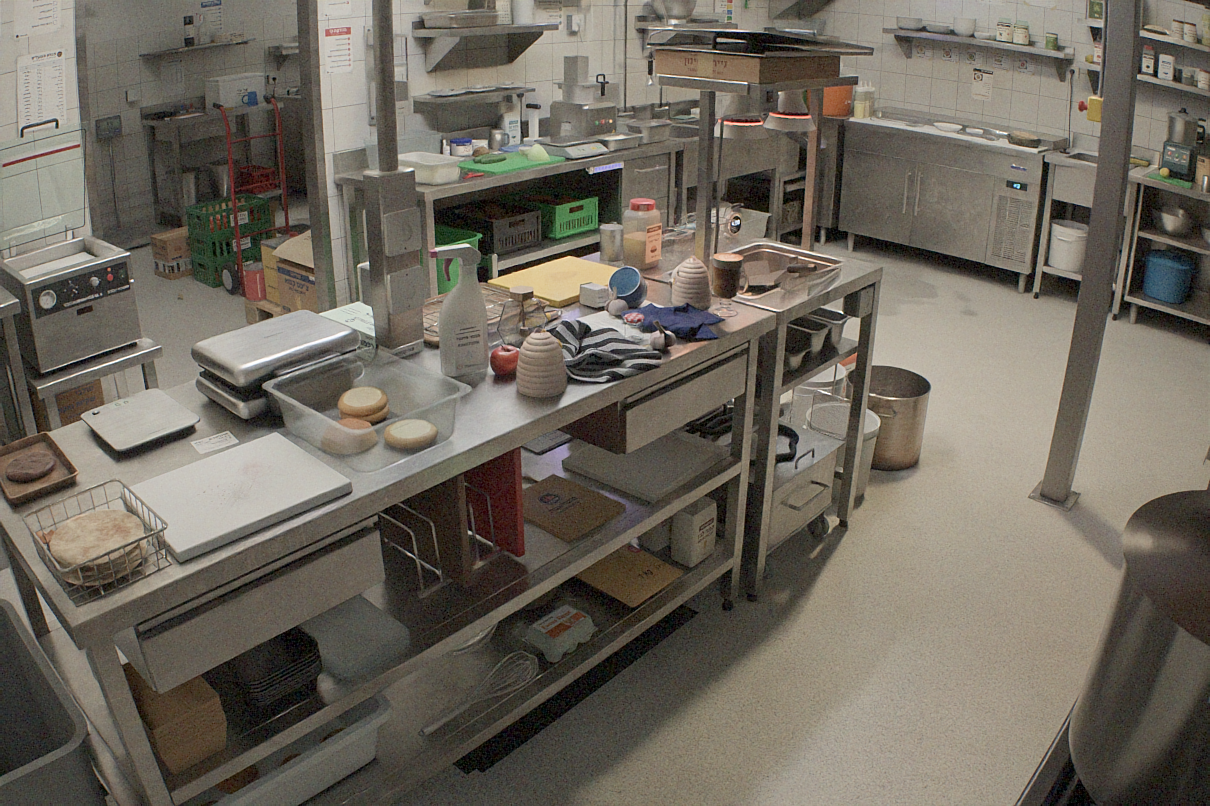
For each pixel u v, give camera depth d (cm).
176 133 661.6
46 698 154.8
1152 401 415.4
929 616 271.6
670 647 261.3
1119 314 534.7
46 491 152.9
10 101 291.7
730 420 313.9
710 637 265.2
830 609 276.3
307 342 186.3
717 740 227.5
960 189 563.3
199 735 147.2
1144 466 355.3
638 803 208.9
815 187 286.9
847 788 211.1
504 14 440.1
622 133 477.6
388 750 196.0
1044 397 418.2
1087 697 90.6
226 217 579.0
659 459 250.7
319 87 396.1
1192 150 477.3
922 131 566.6
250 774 182.0
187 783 145.0
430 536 201.5
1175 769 75.3
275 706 161.2
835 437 325.2
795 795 209.9
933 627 266.7
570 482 241.0
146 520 143.1
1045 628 263.3
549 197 476.2
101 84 654.4
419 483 164.2
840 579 290.3
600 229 279.4
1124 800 81.2
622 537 221.5
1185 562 81.0
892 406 342.8
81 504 150.2
